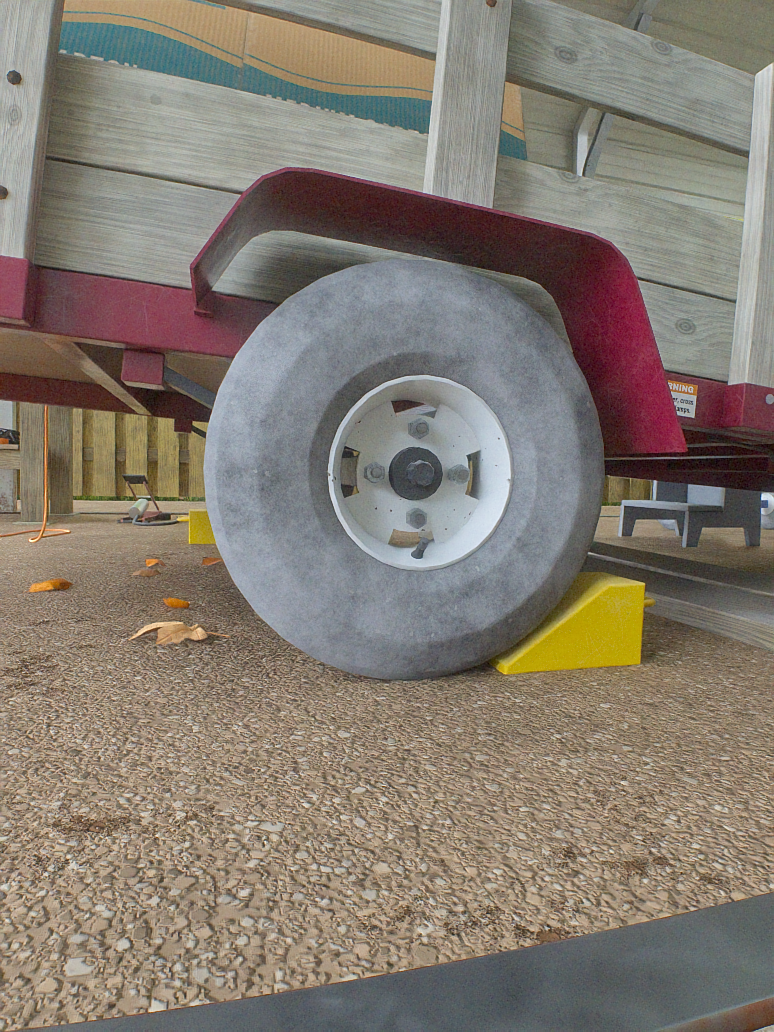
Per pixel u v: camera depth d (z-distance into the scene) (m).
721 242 0.955
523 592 0.728
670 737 0.573
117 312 0.742
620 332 0.779
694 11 3.154
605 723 0.605
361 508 0.728
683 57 0.917
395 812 0.438
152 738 0.547
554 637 0.765
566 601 0.804
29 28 0.661
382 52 0.991
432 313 0.677
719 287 0.960
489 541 0.730
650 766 0.513
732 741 0.564
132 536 2.167
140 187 0.740
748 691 0.700
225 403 0.644
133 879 0.354
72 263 0.727
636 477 2.011
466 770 0.503
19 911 0.321
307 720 0.599
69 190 0.720
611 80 0.889
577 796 0.463
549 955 0.291
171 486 4.420
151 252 0.749
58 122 0.711
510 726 0.595
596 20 0.876
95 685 0.676
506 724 0.600
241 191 0.772
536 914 0.334
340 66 0.957
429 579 0.709
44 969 0.283
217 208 0.764
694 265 0.945
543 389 0.718
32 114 0.670
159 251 0.751
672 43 3.332
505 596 0.724
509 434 0.726
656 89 0.909
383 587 0.688
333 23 0.783
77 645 0.826
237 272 0.776
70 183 0.720
